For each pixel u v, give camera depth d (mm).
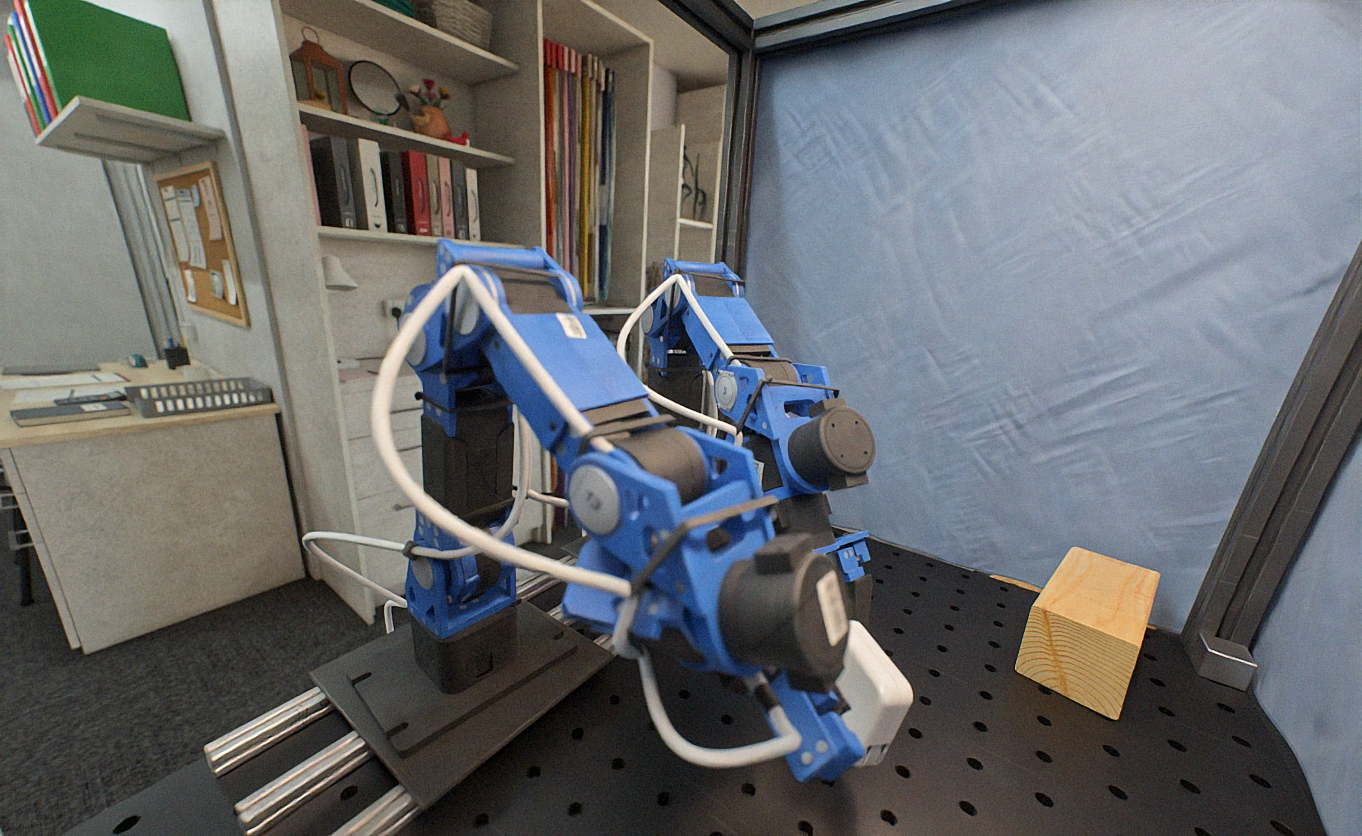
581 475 270
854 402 830
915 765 450
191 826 376
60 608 1607
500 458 423
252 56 1443
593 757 441
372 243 1987
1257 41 528
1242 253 556
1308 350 538
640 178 2484
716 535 769
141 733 1411
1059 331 659
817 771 281
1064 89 608
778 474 455
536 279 344
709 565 255
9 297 2803
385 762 399
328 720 462
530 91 1953
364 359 2051
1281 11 516
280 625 1831
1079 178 616
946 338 737
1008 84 639
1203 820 424
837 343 829
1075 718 512
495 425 407
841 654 246
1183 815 426
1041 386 682
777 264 858
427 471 403
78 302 2969
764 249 865
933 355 750
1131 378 629
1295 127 523
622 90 2444
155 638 1747
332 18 1648
